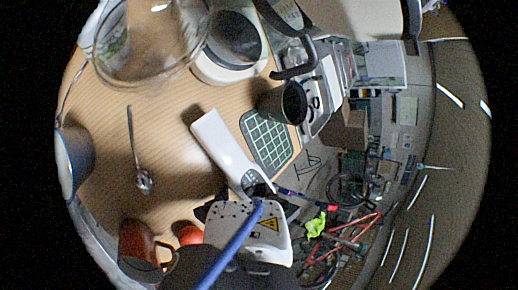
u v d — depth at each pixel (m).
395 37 0.062
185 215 0.188
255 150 0.298
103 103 0.079
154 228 0.138
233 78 0.205
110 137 0.095
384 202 3.544
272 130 0.332
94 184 0.059
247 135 0.280
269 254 0.085
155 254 0.085
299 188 2.194
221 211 0.144
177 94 0.176
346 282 2.201
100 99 0.073
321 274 2.912
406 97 1.946
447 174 0.768
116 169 0.102
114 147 0.101
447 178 0.740
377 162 3.224
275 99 0.236
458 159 0.508
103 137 0.084
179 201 0.183
